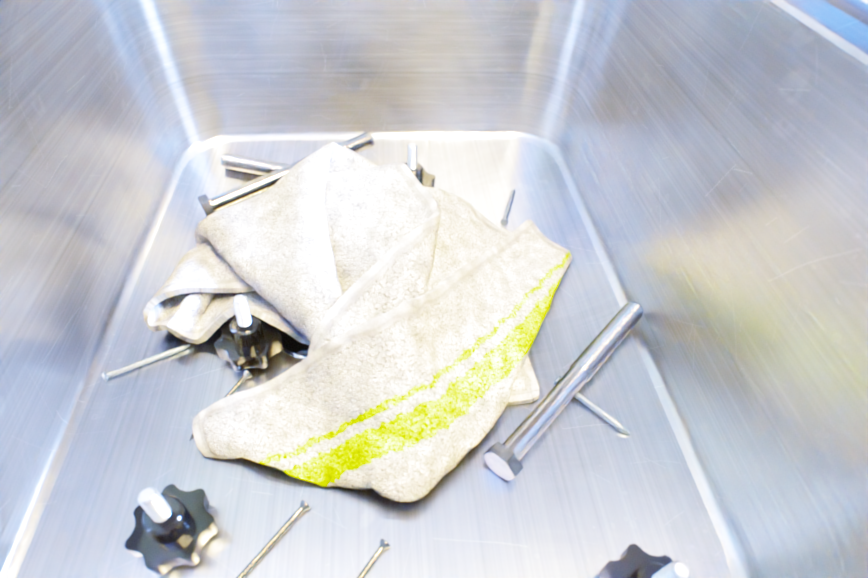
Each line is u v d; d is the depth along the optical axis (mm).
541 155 493
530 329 323
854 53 201
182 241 398
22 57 278
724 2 271
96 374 315
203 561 248
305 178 333
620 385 322
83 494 267
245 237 335
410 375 267
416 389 267
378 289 291
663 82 326
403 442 259
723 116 271
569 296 372
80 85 328
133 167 388
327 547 254
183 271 339
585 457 290
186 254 367
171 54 432
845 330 202
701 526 266
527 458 288
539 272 363
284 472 279
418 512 267
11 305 258
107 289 343
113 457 281
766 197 242
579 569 251
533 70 473
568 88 463
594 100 423
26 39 282
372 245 314
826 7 231
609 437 298
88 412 299
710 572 251
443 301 296
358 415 271
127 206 375
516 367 305
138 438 289
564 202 445
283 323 320
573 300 369
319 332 283
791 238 228
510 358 305
